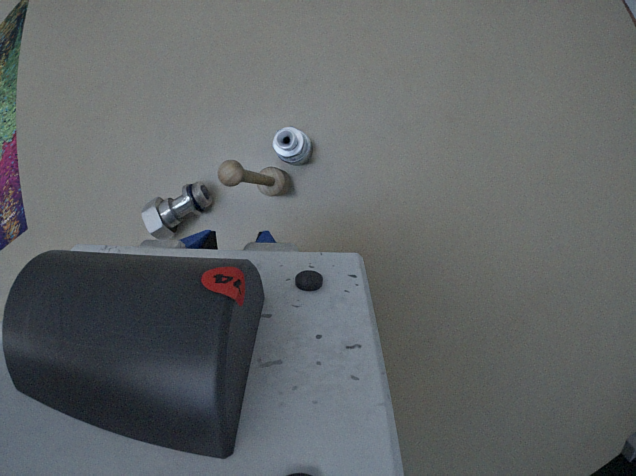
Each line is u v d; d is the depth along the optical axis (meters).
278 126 0.245
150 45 0.242
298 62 0.237
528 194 0.236
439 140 0.237
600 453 0.260
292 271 0.078
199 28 0.238
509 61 0.224
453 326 0.253
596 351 0.246
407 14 0.226
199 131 0.249
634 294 0.235
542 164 0.232
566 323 0.245
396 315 0.255
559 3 0.207
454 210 0.243
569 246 0.238
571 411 0.255
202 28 0.238
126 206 0.261
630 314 0.238
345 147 0.243
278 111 0.243
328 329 0.060
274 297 0.068
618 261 0.234
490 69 0.226
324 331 0.059
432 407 0.263
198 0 0.235
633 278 0.234
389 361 0.260
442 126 0.236
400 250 0.249
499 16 0.218
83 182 0.262
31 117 0.259
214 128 0.248
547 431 0.260
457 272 0.248
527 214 0.238
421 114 0.236
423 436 0.267
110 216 0.263
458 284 0.249
